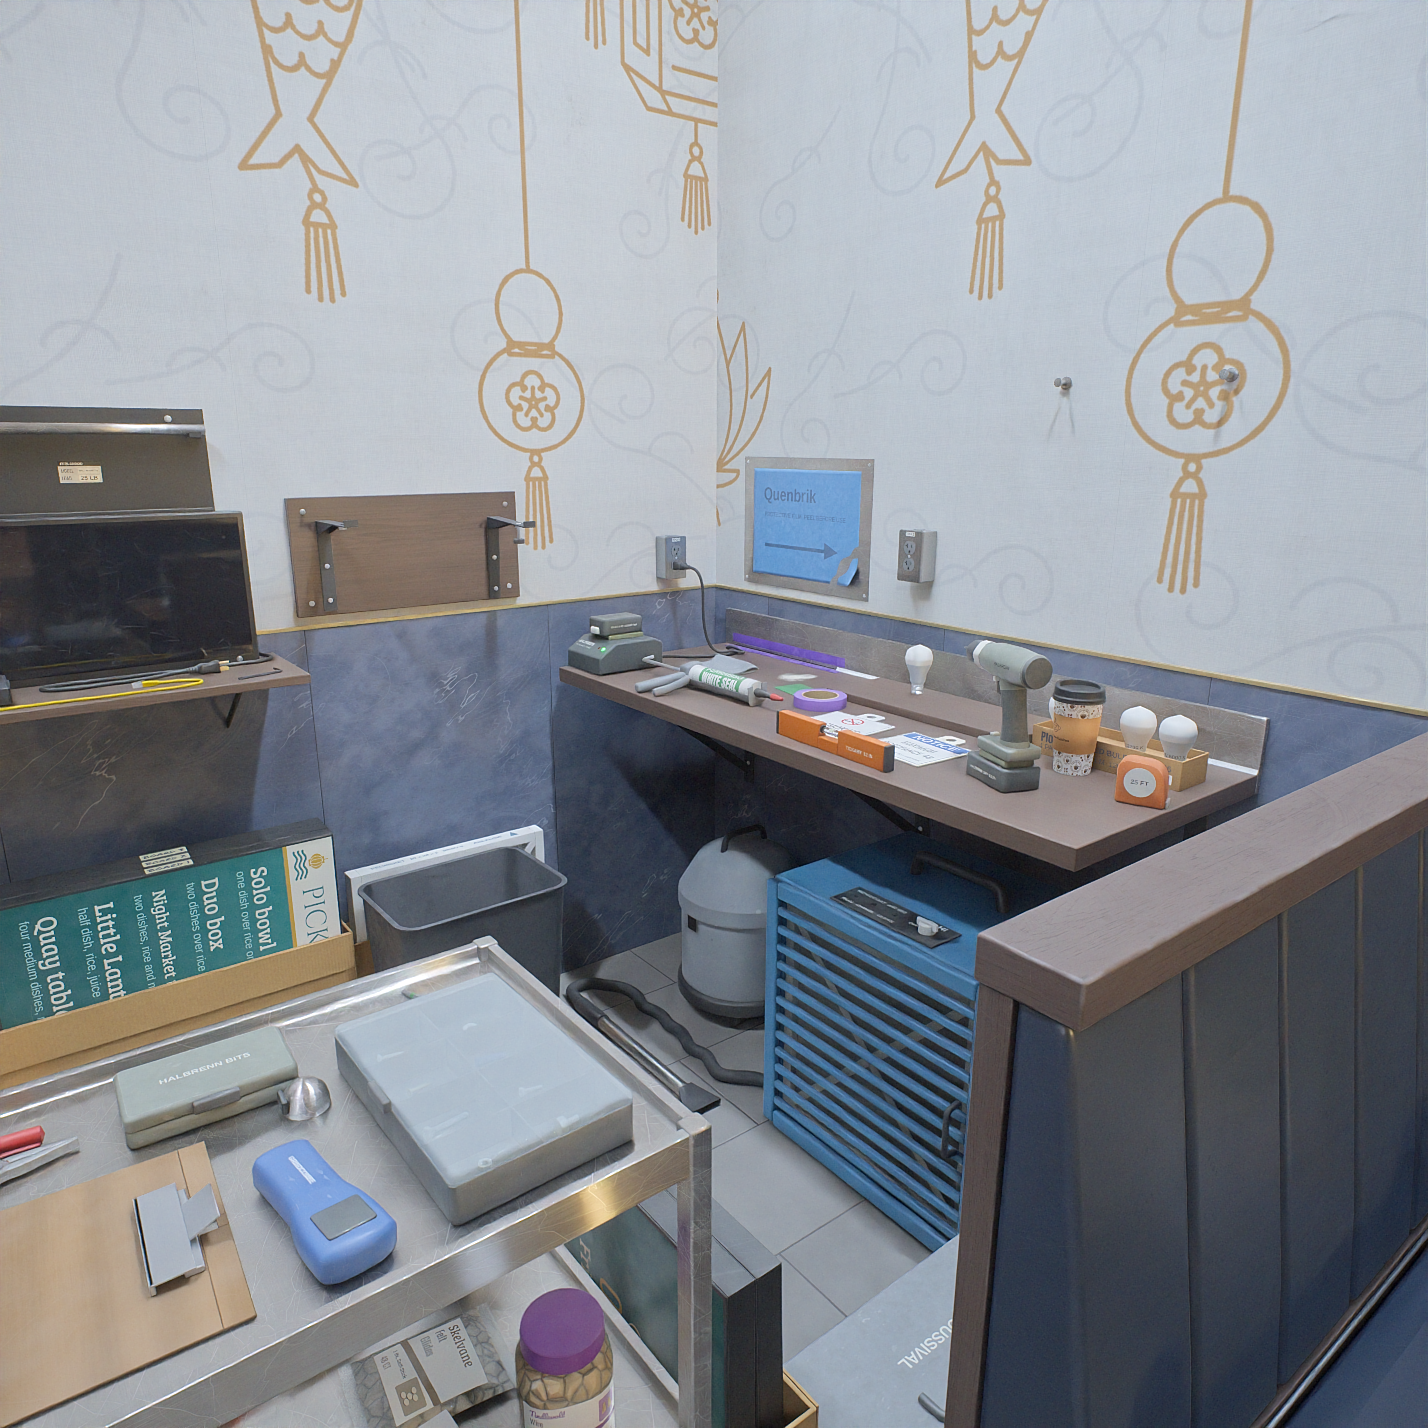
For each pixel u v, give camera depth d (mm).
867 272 2309
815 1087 2110
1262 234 1642
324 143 2078
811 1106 2100
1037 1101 833
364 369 2219
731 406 2762
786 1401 1239
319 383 2169
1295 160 1588
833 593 2559
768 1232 1940
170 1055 1044
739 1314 1103
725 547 2880
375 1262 778
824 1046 2028
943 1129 1741
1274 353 1656
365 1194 820
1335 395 1596
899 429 2307
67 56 1799
